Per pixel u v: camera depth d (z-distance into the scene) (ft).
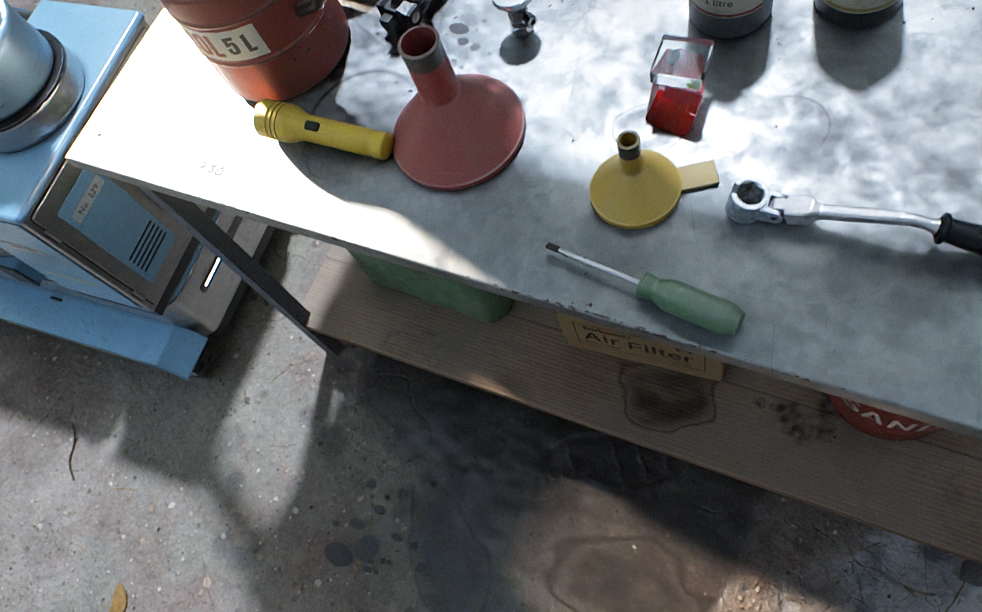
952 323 2.289
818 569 4.330
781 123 2.667
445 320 4.833
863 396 2.271
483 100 2.778
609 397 4.415
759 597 4.341
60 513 5.523
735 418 4.217
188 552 5.194
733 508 4.550
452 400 5.199
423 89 2.642
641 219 2.597
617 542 4.619
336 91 3.173
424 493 4.995
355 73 3.188
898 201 2.469
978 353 2.241
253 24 2.839
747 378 4.286
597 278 2.595
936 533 3.796
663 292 2.426
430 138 2.774
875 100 2.623
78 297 5.546
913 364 2.268
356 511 5.048
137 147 3.300
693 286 2.510
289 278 5.869
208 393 5.636
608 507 4.708
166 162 3.226
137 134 3.330
